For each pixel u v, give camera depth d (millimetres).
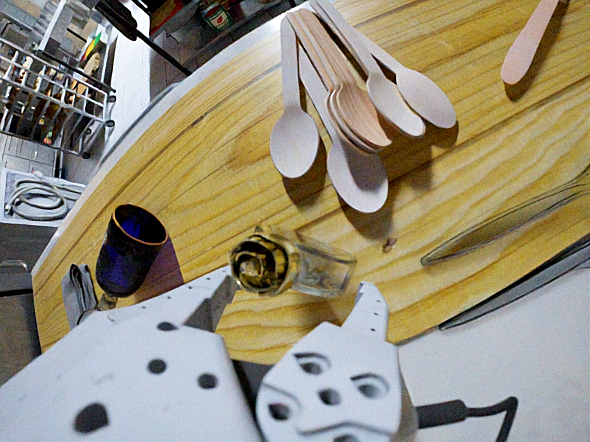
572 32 90
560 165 92
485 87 113
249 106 167
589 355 74
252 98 168
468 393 97
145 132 212
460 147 116
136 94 1795
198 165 176
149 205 193
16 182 1008
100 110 2107
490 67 112
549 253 90
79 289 211
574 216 86
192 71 1521
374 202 123
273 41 171
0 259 885
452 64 121
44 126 1418
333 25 140
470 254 108
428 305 113
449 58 122
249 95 169
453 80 121
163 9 937
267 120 160
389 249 125
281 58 154
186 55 1335
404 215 124
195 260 166
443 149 120
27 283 383
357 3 151
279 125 148
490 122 111
